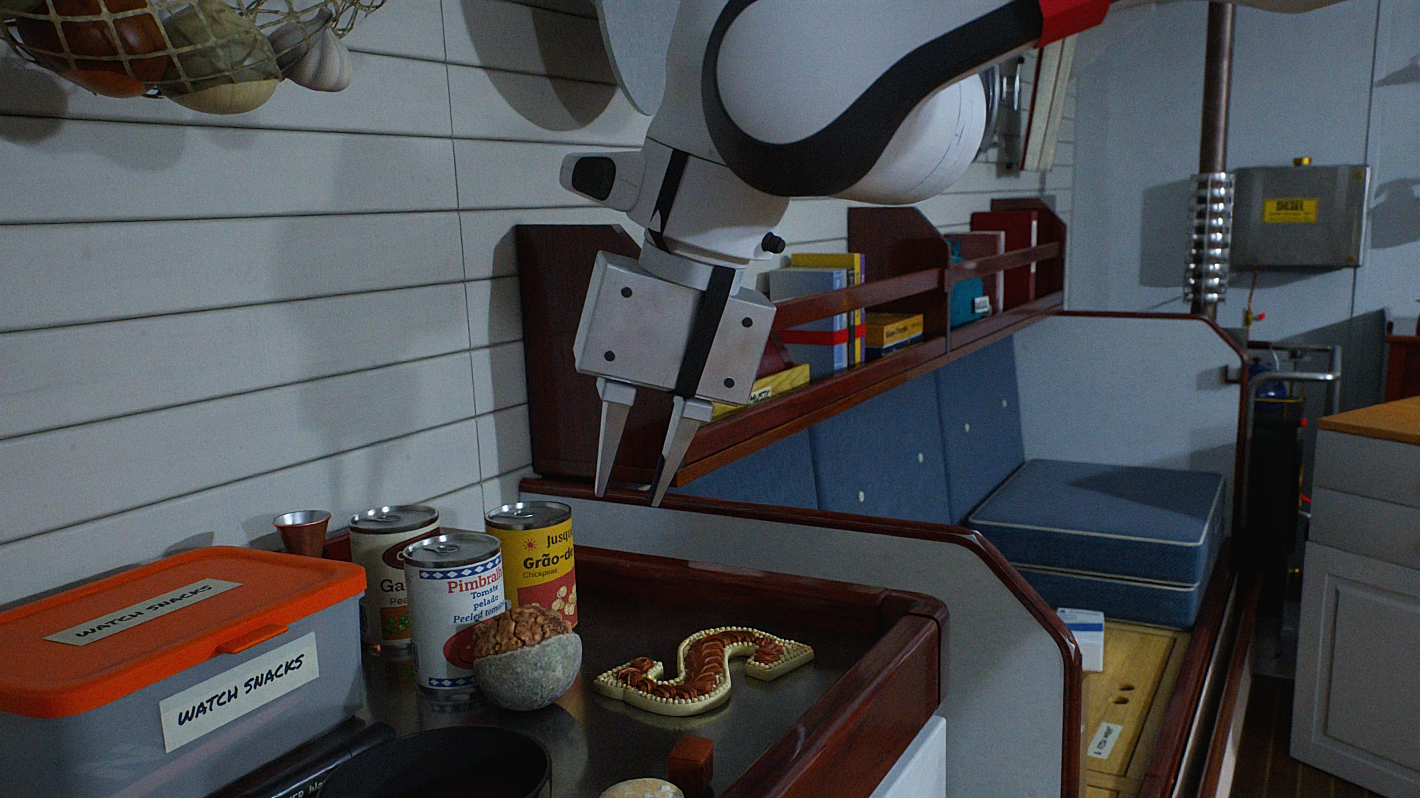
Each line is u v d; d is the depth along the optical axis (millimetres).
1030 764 1126
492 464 1289
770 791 671
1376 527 2366
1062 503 2643
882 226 2124
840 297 1667
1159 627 2416
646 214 627
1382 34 3414
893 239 2120
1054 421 3074
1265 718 2794
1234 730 2405
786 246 1930
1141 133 3754
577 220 1397
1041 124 2973
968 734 1148
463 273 1224
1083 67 3394
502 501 1308
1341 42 3466
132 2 673
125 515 904
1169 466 2970
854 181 522
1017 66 3142
